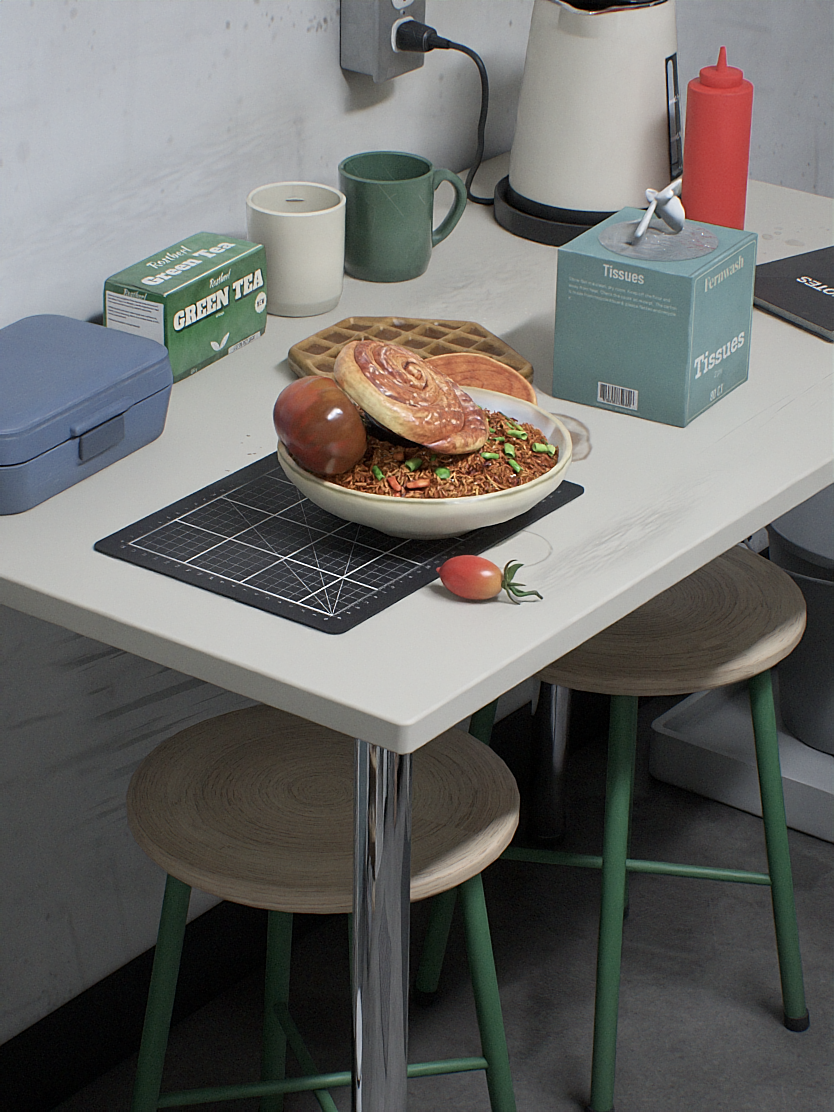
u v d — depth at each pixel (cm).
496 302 271.9
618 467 242.0
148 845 249.2
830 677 340.4
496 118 306.4
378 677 211.5
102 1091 295.2
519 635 217.2
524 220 284.8
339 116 286.2
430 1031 304.6
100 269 265.5
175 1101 264.9
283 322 267.1
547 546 229.6
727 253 247.8
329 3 280.4
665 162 283.6
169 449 243.8
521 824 339.1
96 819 286.4
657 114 281.4
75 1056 293.0
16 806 276.6
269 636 216.5
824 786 334.8
